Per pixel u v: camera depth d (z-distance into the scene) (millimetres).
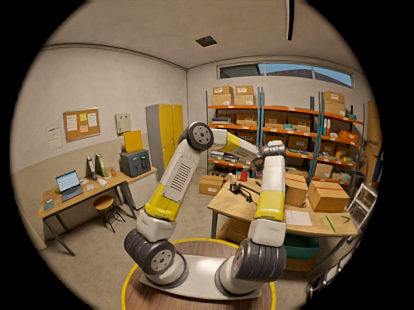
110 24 685
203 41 1530
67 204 721
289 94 1750
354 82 653
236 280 190
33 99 442
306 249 559
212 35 1337
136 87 1854
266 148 432
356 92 695
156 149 2223
